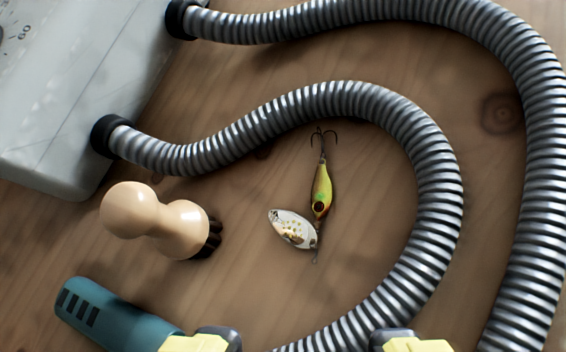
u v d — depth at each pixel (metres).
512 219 0.205
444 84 0.246
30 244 0.330
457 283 0.204
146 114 0.335
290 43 0.305
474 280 0.201
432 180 0.206
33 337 0.293
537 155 0.194
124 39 0.282
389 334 0.103
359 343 0.191
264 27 0.290
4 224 0.351
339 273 0.228
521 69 0.213
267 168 0.271
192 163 0.269
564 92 0.198
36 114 0.248
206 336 0.104
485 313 0.194
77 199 0.298
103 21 0.265
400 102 0.228
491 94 0.233
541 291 0.171
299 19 0.283
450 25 0.247
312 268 0.235
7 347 0.298
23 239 0.335
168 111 0.326
